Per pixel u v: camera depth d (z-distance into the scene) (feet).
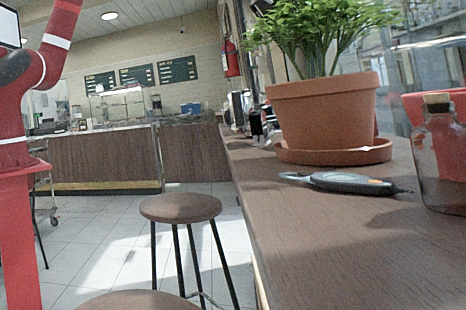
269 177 1.348
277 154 1.652
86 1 12.694
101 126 13.022
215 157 11.246
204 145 11.402
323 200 0.997
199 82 18.542
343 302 0.524
